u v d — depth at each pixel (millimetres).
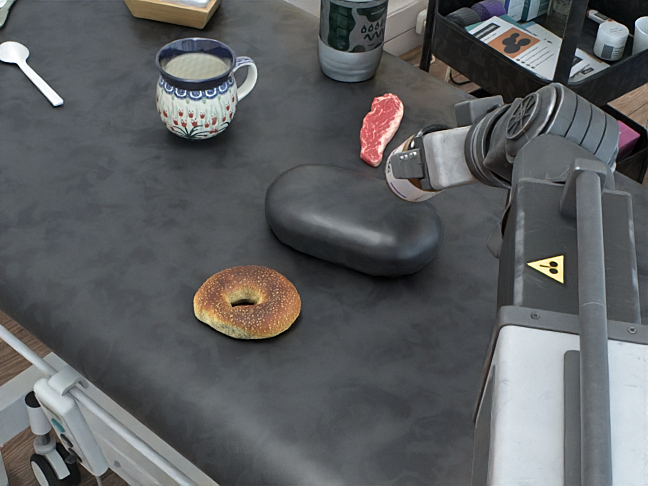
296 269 1187
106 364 1126
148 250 1201
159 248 1204
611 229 687
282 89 1407
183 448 1081
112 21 1506
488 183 909
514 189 759
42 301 1173
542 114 778
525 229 685
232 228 1227
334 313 1146
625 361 603
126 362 1116
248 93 1400
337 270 1188
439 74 2728
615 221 692
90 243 1209
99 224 1228
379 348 1116
